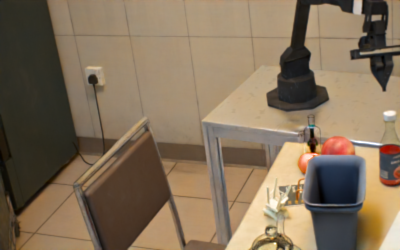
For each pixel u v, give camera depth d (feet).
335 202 5.786
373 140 7.104
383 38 6.272
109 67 11.752
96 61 11.793
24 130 11.072
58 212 11.147
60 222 10.888
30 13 11.049
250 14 10.450
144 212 6.689
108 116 12.201
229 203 10.764
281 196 5.656
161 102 11.686
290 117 7.771
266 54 10.638
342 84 8.345
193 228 10.308
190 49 11.062
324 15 10.055
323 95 8.079
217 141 8.091
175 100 11.572
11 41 10.661
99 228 6.115
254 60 10.752
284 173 6.457
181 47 11.103
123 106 11.996
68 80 12.171
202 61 11.079
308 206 5.179
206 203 10.843
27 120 11.128
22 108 10.995
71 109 12.424
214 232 10.156
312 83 7.973
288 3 10.168
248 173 11.460
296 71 7.988
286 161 6.640
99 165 6.185
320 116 7.702
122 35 11.393
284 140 7.556
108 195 6.225
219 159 8.190
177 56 11.199
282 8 10.233
